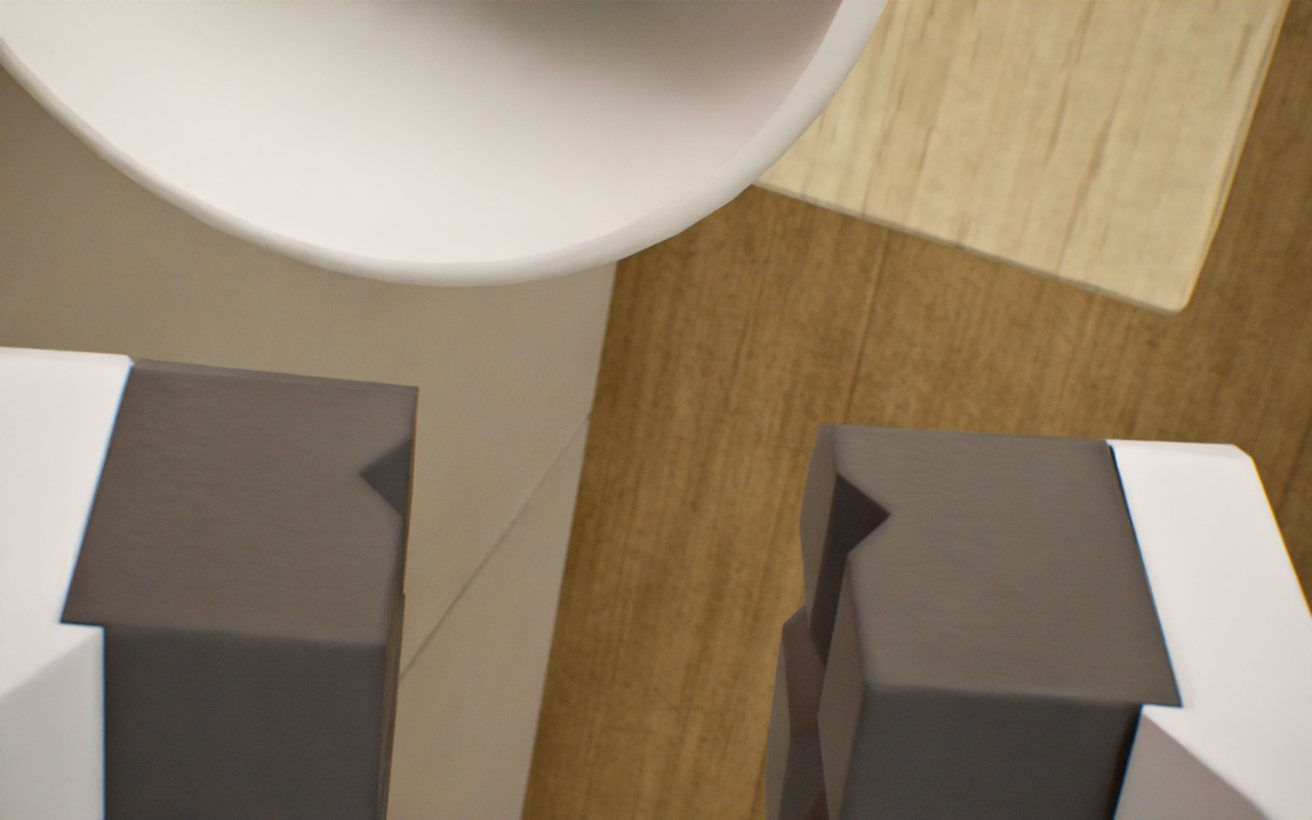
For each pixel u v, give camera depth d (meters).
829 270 1.171
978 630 0.082
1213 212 0.295
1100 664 0.081
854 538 0.088
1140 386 1.147
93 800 0.080
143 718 0.079
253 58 0.213
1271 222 1.089
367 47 0.218
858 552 0.084
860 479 0.088
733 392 1.220
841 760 0.082
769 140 0.181
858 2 0.174
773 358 1.203
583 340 1.116
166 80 0.207
